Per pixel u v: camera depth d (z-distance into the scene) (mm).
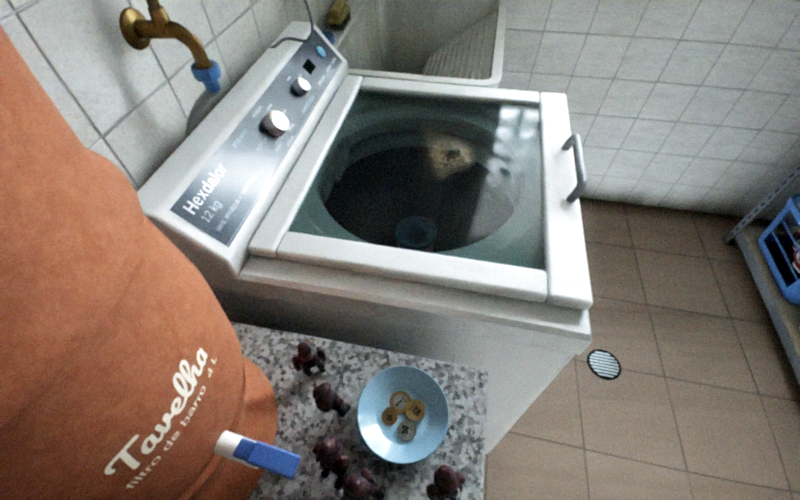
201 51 535
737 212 1844
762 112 1478
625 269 1676
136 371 215
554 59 1477
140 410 222
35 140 160
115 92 520
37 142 161
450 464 436
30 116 159
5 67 151
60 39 442
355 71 1011
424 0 1351
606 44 1405
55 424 182
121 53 520
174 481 277
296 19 986
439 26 1399
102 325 188
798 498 1146
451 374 500
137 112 559
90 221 187
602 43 1405
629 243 1767
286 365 510
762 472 1194
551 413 1306
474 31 1309
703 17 1287
